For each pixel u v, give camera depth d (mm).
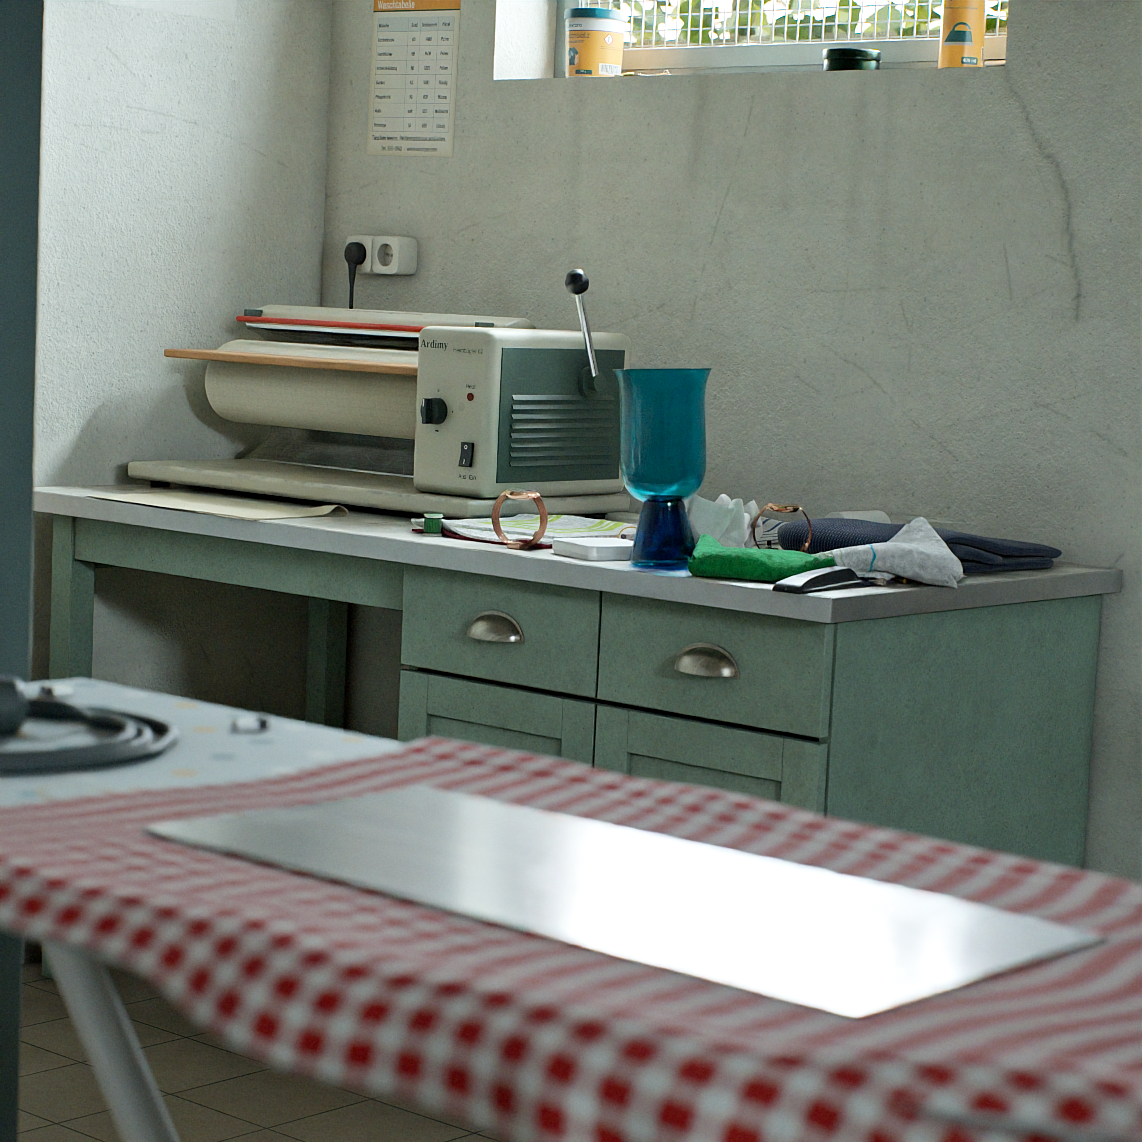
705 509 3470
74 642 4215
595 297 4298
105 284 4352
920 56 4035
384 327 4218
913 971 1046
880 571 3325
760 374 4085
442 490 3913
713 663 3296
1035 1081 883
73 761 1398
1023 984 1042
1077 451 3724
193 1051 3915
